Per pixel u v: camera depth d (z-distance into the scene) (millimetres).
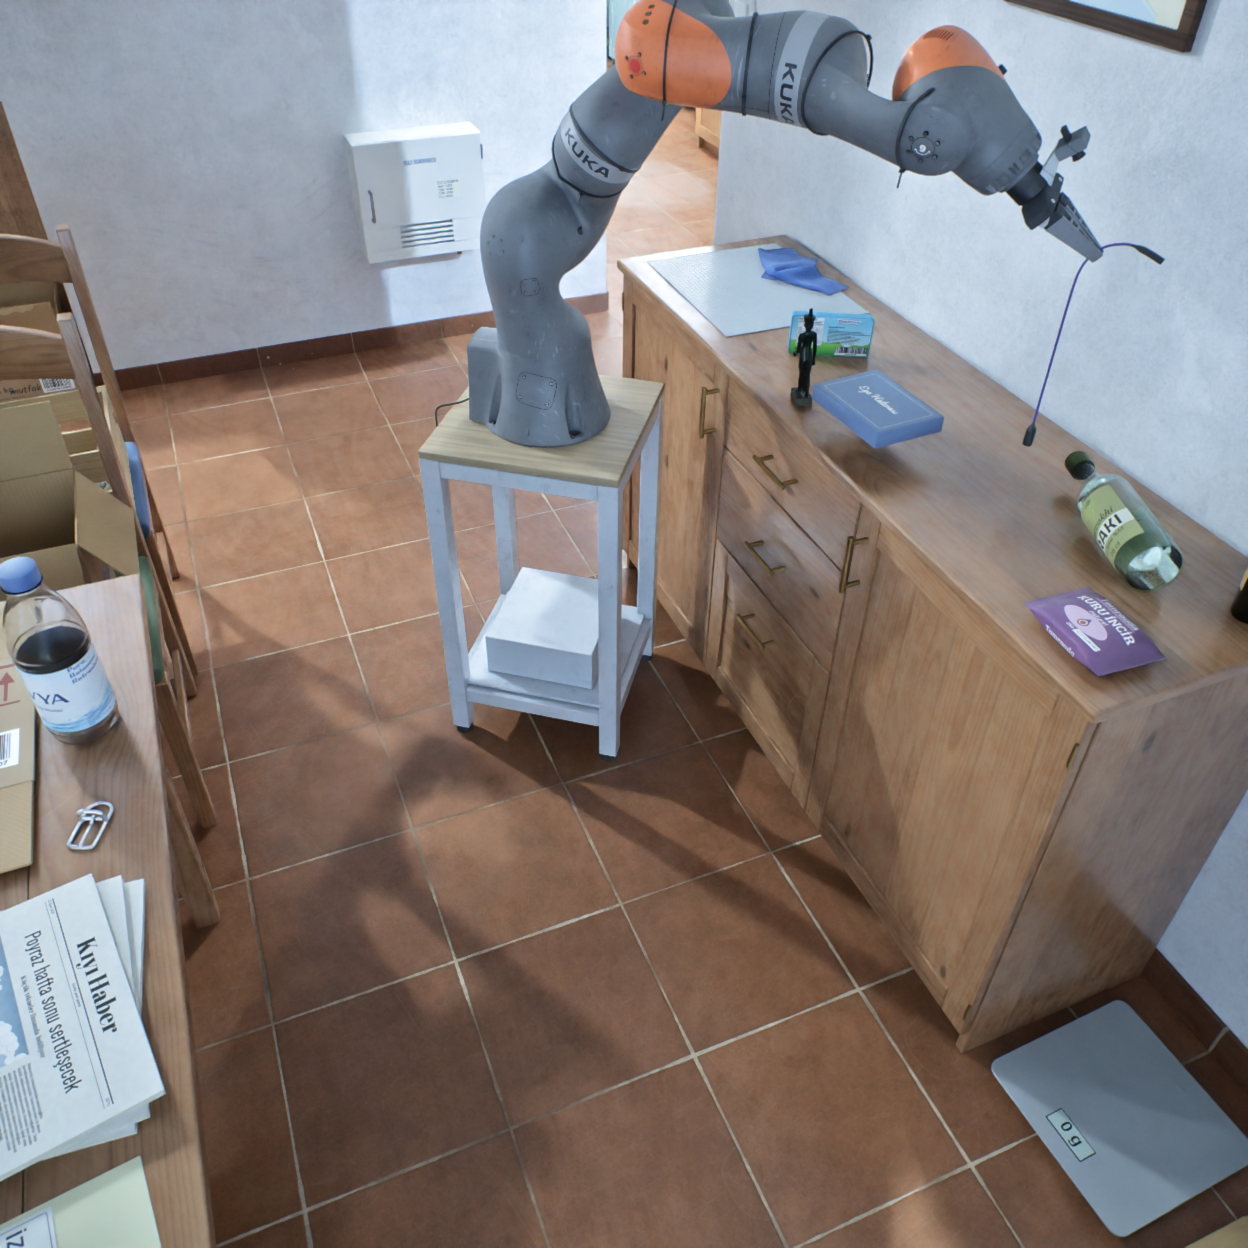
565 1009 1892
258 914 2037
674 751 2371
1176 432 1606
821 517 1800
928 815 1722
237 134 3302
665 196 5179
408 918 2033
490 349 1940
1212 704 1402
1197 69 1433
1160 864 1666
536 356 1877
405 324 3874
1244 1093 1786
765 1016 1885
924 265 2063
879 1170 1685
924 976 1848
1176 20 1438
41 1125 965
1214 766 1522
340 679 2540
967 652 1517
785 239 2450
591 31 3521
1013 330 1878
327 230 3578
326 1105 1756
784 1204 1645
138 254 3399
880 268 2196
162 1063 1035
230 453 3322
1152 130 1520
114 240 3348
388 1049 1832
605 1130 1729
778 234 2539
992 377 1958
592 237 1797
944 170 1334
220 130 3278
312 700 2485
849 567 1758
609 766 2335
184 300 3536
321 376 3719
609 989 1922
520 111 3587
